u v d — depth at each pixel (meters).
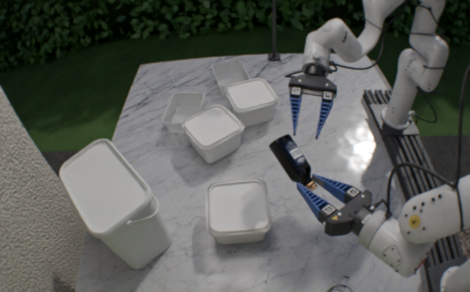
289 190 0.942
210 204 0.813
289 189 0.945
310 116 1.164
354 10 3.049
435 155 1.833
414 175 0.890
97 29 3.245
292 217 0.876
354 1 2.958
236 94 1.132
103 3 2.971
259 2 3.066
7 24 2.933
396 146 0.977
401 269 0.397
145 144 1.122
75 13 2.961
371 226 0.463
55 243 0.847
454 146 1.869
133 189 0.679
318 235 0.827
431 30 0.716
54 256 0.825
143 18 3.164
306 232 0.838
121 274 0.774
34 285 0.673
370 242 0.457
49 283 0.756
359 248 0.780
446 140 1.919
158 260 0.806
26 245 0.684
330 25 0.700
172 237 0.856
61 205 0.923
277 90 1.286
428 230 0.333
